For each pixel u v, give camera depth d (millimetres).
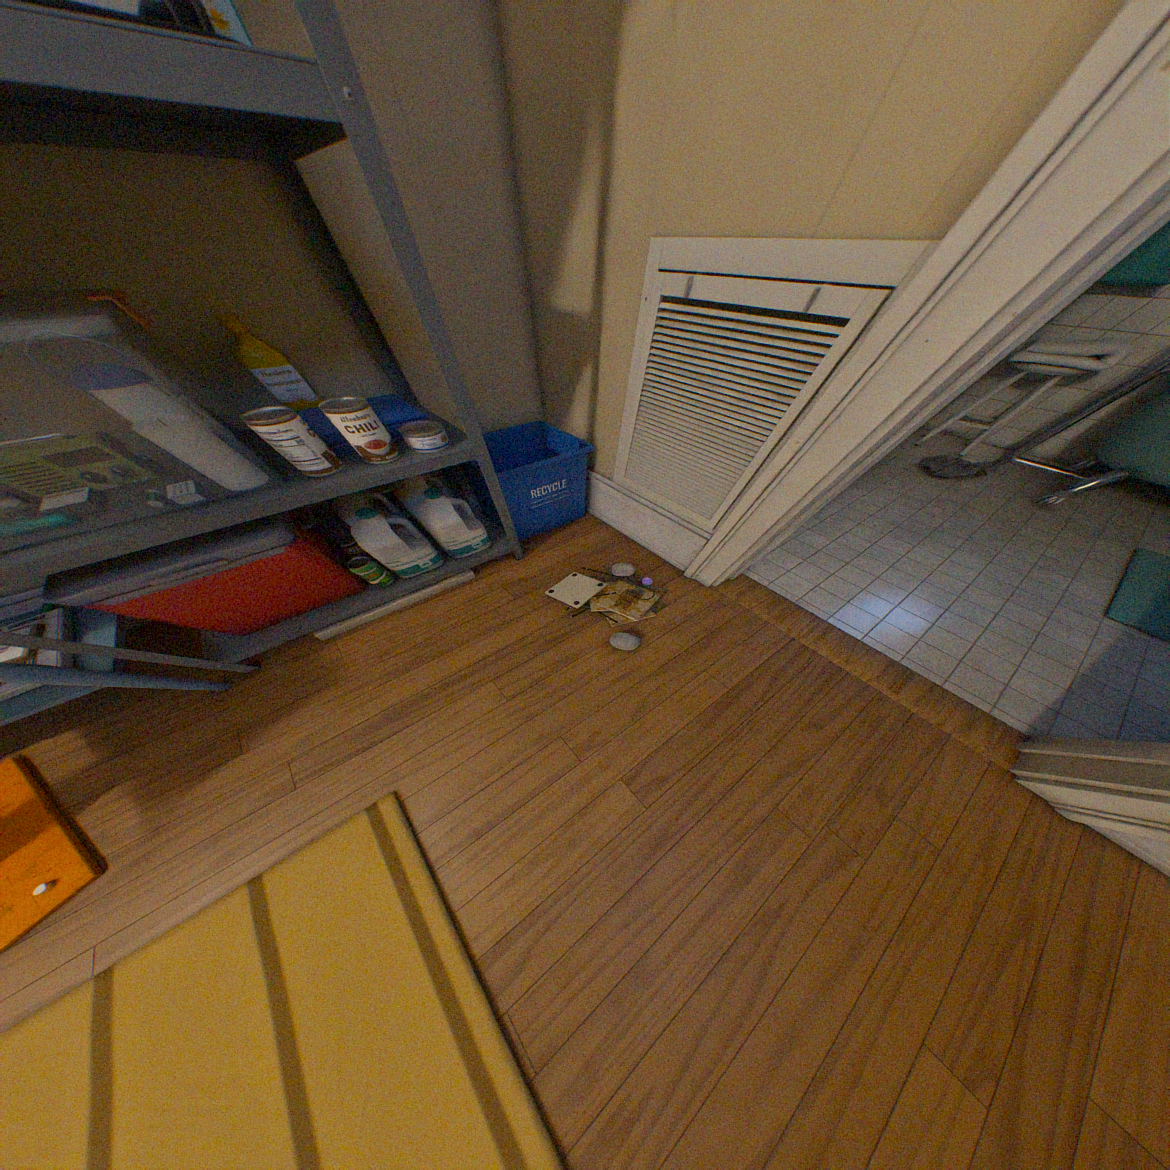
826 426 447
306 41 376
